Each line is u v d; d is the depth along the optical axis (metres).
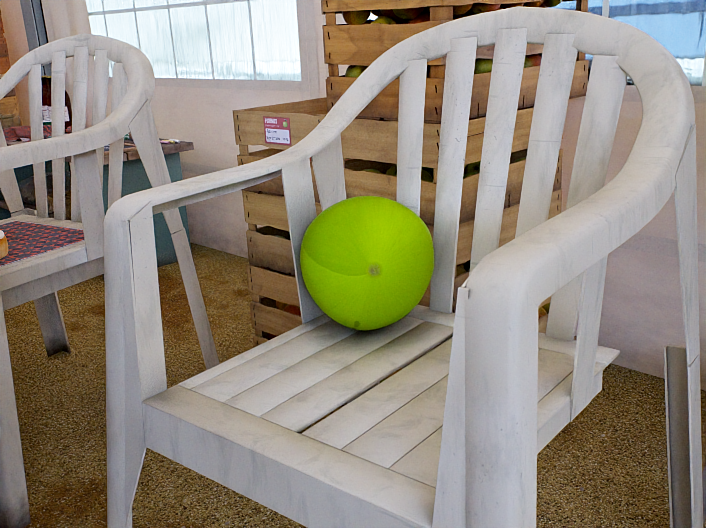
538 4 1.492
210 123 2.798
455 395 0.576
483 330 0.551
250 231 1.830
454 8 1.326
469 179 1.390
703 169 1.564
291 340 0.998
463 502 0.588
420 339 0.980
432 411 0.797
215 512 1.347
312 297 0.991
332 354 0.949
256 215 1.797
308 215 1.042
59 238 1.579
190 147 2.722
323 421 0.788
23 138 2.984
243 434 0.771
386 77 1.086
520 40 0.980
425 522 0.621
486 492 0.572
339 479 0.686
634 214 0.696
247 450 0.748
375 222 0.939
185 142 2.731
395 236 0.935
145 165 1.530
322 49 2.276
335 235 0.939
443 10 1.265
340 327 1.033
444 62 1.283
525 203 0.978
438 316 1.054
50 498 1.418
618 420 1.582
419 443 0.739
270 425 0.786
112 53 1.619
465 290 0.555
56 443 1.609
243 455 0.754
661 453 1.458
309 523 0.707
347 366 0.913
